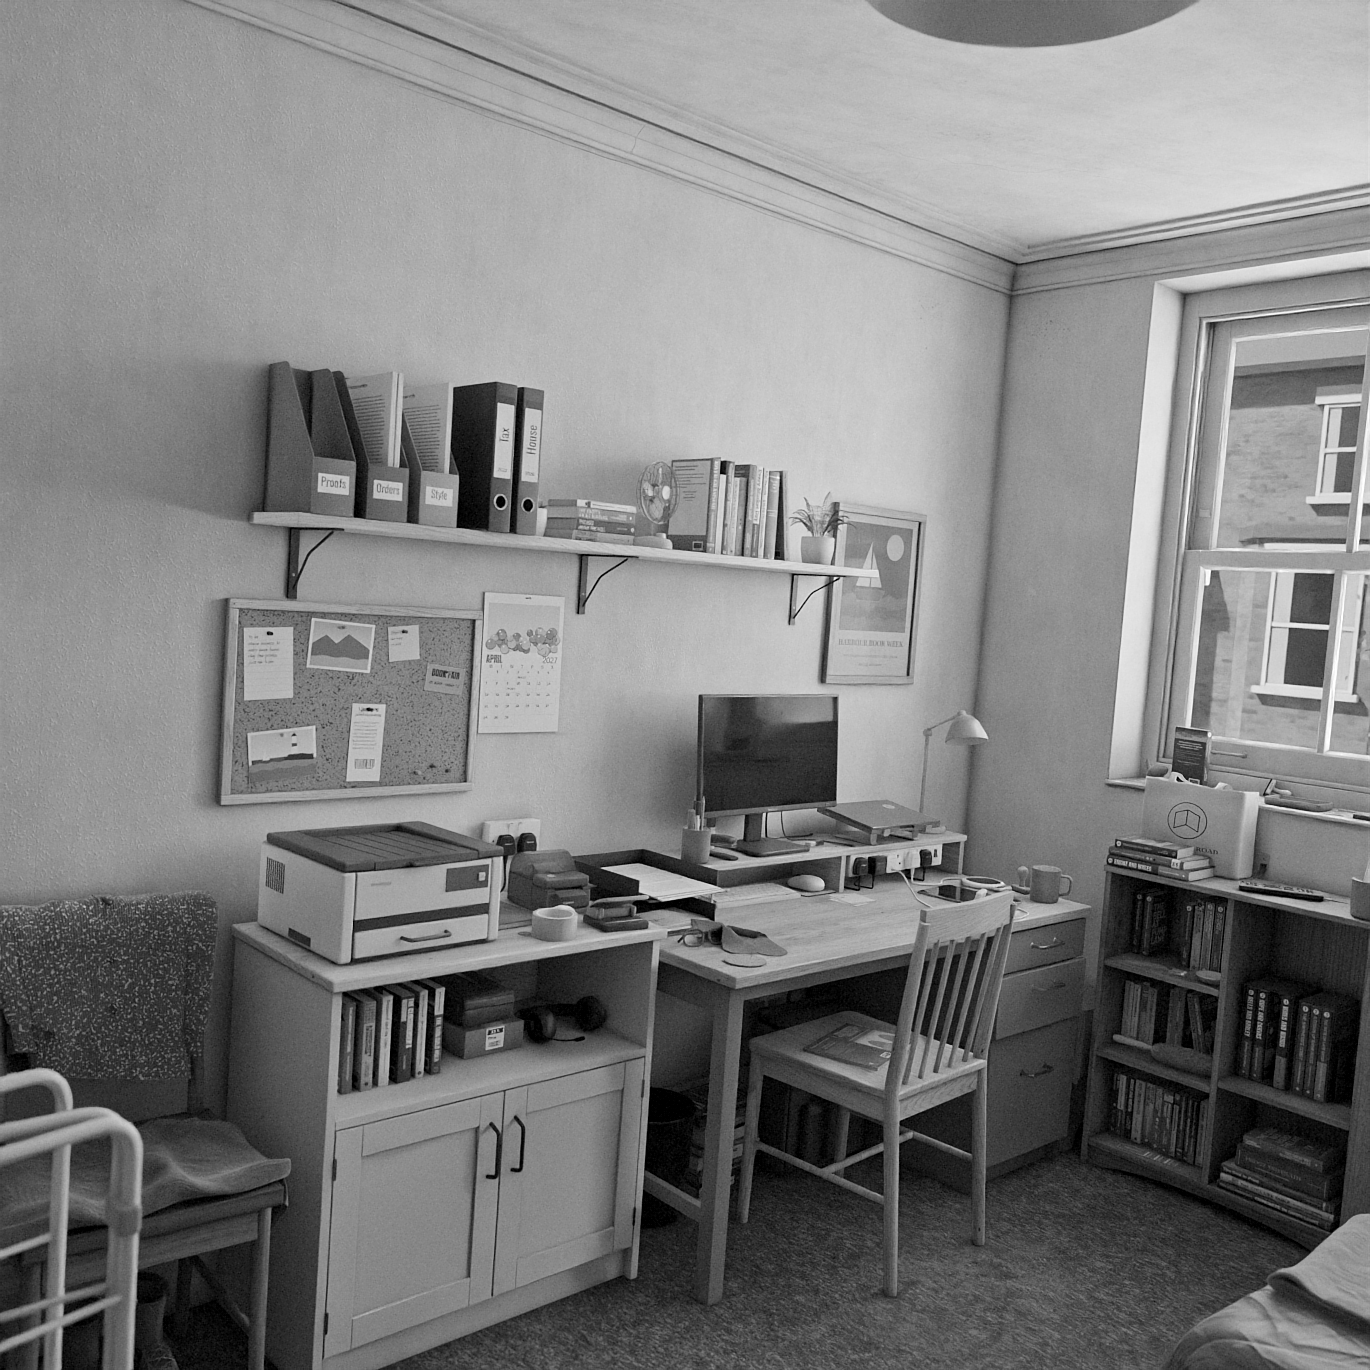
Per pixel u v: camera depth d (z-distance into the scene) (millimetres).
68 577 2438
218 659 2641
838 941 3110
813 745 3637
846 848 3645
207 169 2535
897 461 3985
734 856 3377
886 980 3695
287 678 2729
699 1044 3659
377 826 2803
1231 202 3521
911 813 3883
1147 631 4082
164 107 2472
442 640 2969
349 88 2711
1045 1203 3467
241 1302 2651
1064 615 4128
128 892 2567
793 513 3583
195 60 2502
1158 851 3593
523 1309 2773
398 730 2916
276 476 2616
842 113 3070
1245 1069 3485
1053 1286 3040
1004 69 2766
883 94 2941
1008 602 4282
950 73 2804
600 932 2812
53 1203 1333
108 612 2491
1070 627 4112
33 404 2371
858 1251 3138
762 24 2629
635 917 2898
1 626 2371
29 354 2359
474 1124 2610
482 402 2765
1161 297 3945
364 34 2699
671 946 2964
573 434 3171
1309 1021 3371
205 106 2522
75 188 2384
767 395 3593
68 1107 1330
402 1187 2520
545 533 3066
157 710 2570
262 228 2617
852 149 3305
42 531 2401
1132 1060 3638
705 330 3420
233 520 2634
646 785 3436
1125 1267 3154
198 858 2654
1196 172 3308
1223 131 3028
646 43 2757
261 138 2599
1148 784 3785
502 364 3019
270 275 2637
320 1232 2404
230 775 2663
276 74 2607
